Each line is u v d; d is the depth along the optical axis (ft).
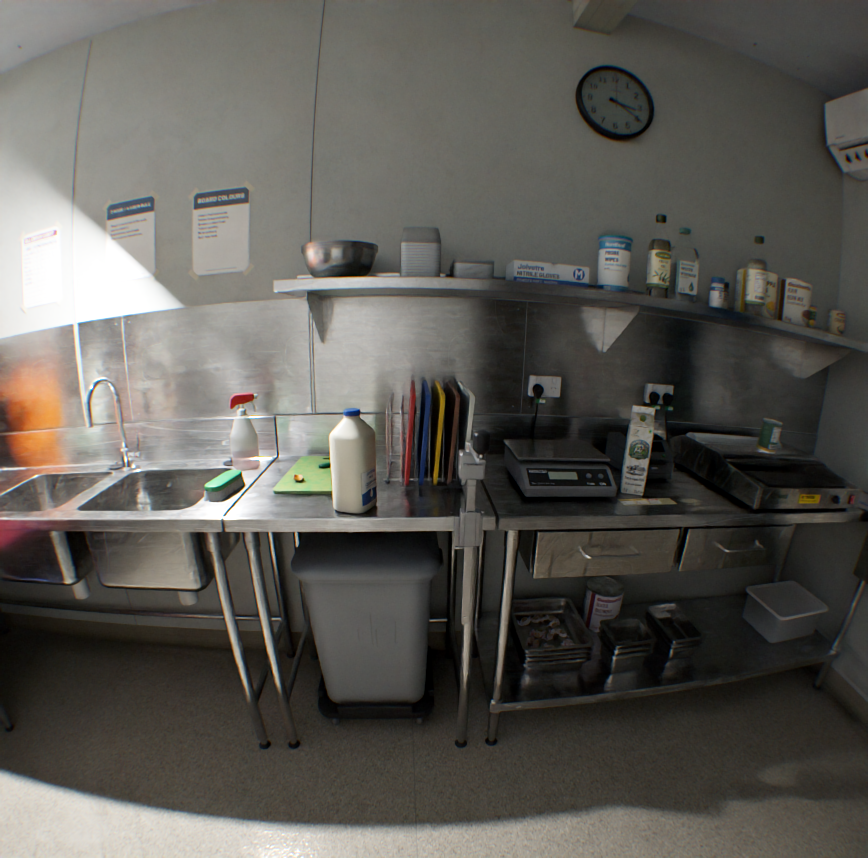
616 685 5.084
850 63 3.079
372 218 4.602
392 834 3.988
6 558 3.882
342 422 3.684
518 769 4.796
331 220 4.564
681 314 4.822
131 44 3.264
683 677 5.151
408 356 5.227
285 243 4.605
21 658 5.470
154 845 3.438
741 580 6.927
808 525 6.307
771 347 5.495
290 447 5.419
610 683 5.120
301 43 3.663
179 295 4.666
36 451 5.024
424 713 5.111
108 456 5.193
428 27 3.726
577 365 5.426
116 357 4.819
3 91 3.039
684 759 4.780
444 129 4.268
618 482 4.879
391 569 4.334
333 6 3.493
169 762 4.435
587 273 4.340
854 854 3.121
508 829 4.075
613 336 5.033
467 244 4.804
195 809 3.941
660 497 4.488
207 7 3.245
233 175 4.222
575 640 5.539
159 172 4.062
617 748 5.027
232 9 3.321
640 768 4.722
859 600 5.006
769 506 4.152
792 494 4.130
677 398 5.678
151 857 3.308
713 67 3.974
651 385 5.500
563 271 4.319
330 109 4.054
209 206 4.316
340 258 4.021
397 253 4.779
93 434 5.061
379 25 3.667
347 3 3.495
